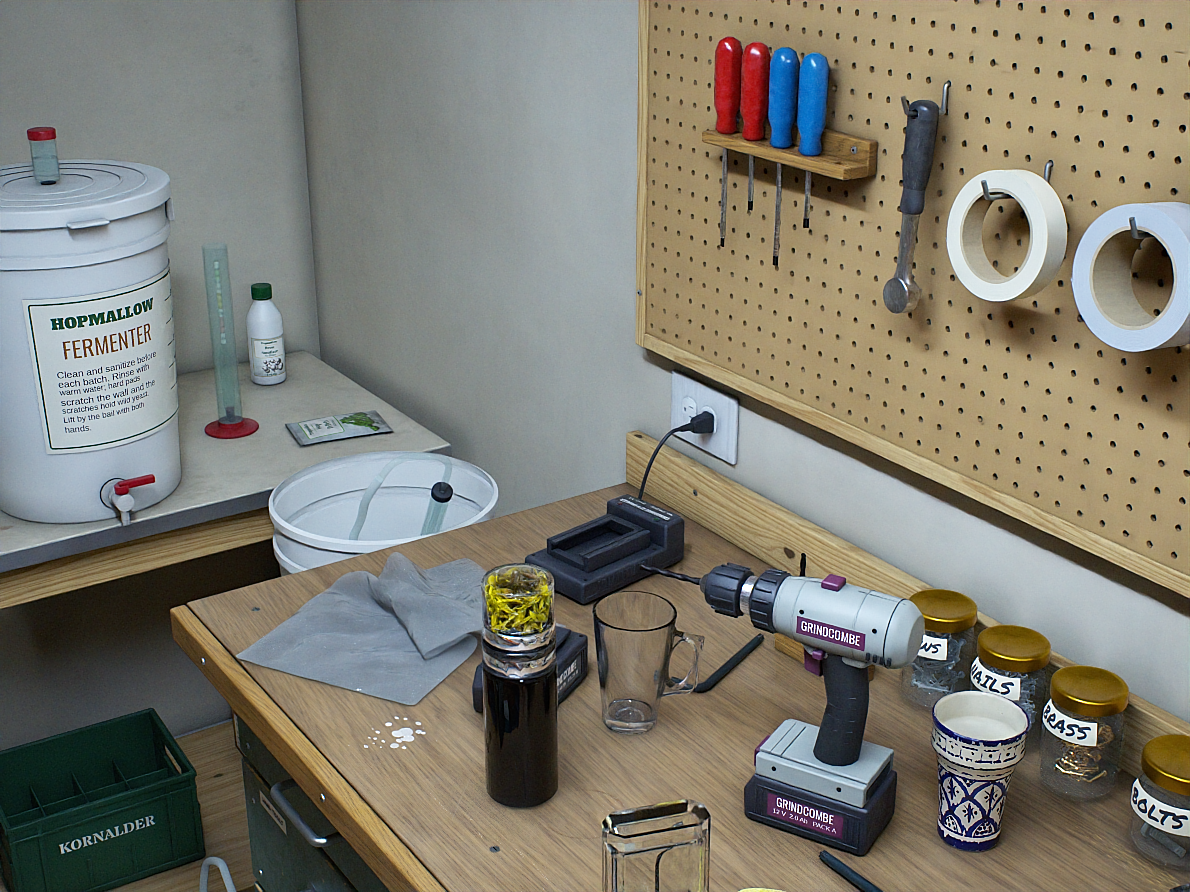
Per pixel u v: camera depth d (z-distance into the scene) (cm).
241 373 275.9
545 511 198.7
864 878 129.3
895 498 166.9
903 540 167.3
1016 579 154.6
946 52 144.0
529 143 213.2
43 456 214.2
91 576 222.7
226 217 271.7
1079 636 149.4
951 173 146.7
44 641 277.7
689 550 188.3
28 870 245.2
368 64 248.4
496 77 216.7
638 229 190.7
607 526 185.4
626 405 207.0
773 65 157.9
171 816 255.5
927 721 153.5
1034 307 141.8
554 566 177.8
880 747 137.1
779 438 181.3
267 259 278.5
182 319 273.1
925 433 157.0
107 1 249.2
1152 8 125.0
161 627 289.8
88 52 250.1
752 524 185.7
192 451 243.1
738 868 132.5
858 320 161.7
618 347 205.6
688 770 145.8
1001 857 133.8
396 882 134.1
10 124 246.9
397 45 238.9
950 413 153.5
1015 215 141.3
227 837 267.0
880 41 150.7
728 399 186.9
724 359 182.3
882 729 152.2
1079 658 150.0
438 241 241.5
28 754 263.0
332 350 285.1
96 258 205.0
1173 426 131.9
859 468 170.7
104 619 282.9
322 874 161.7
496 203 224.1
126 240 207.9
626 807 140.5
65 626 279.1
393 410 259.2
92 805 247.1
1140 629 143.0
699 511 194.3
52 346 207.4
